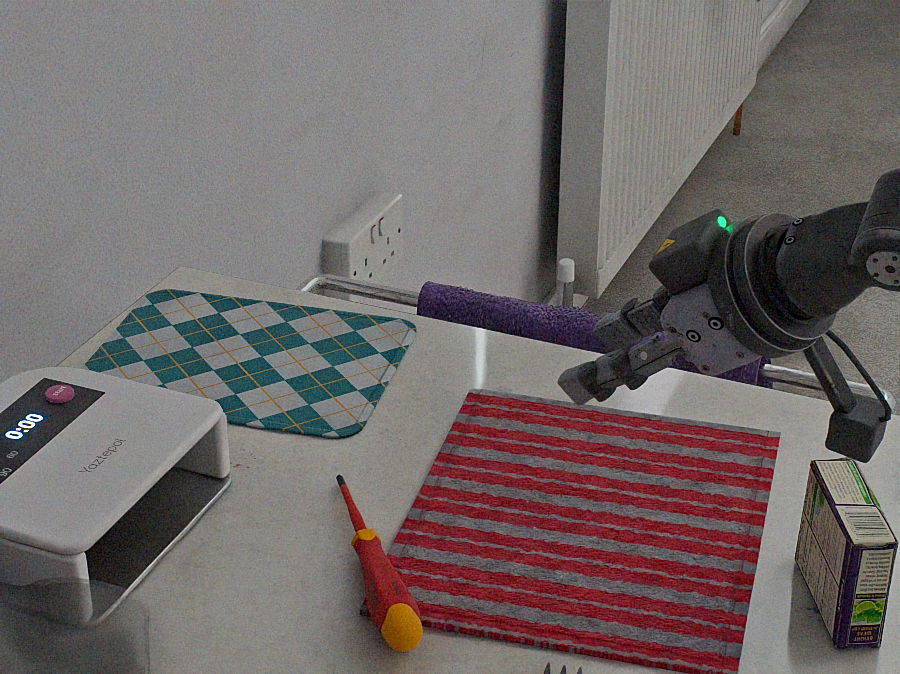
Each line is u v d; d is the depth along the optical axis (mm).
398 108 2028
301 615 980
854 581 932
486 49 2264
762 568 1021
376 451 1129
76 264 1448
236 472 1107
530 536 1041
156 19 1490
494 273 2477
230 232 1695
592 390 894
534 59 2454
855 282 764
